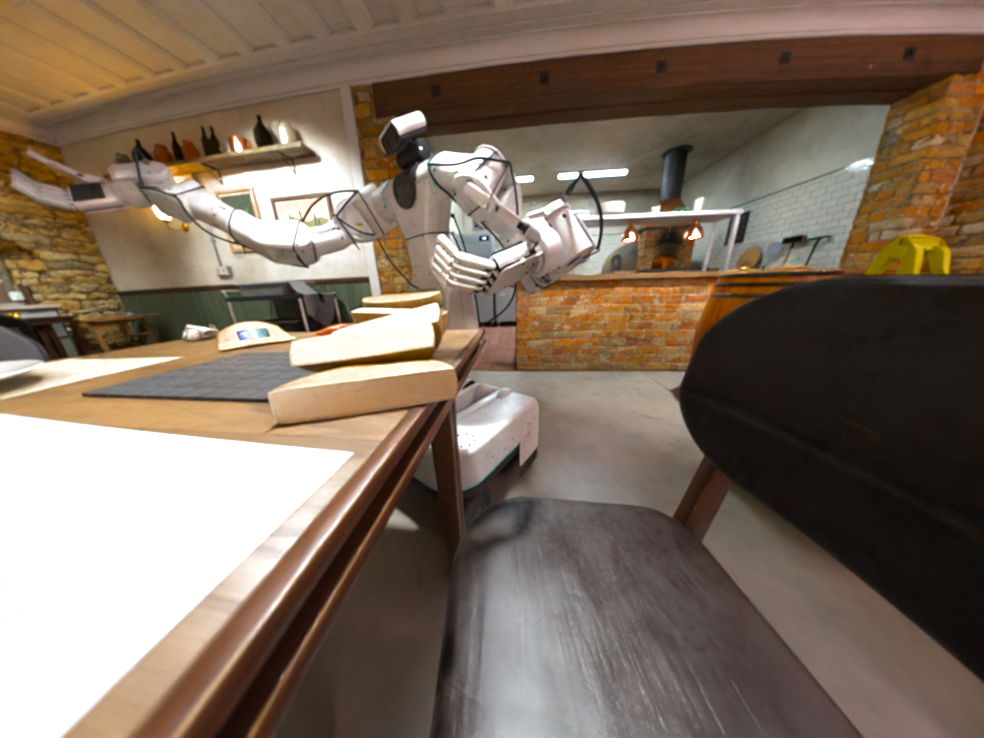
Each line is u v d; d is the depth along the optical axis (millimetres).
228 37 1587
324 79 1916
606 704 212
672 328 2307
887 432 194
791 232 2916
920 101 1705
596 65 1746
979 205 1623
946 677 464
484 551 351
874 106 2145
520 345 2502
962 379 164
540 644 253
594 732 197
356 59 1805
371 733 450
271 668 75
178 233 2464
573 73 1774
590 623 270
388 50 1760
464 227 5772
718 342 335
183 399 226
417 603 660
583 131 3194
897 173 1855
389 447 148
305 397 176
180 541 91
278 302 2584
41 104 1913
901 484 183
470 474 752
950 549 156
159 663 59
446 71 1839
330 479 123
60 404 222
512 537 369
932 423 173
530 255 365
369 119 2000
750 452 290
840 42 1561
